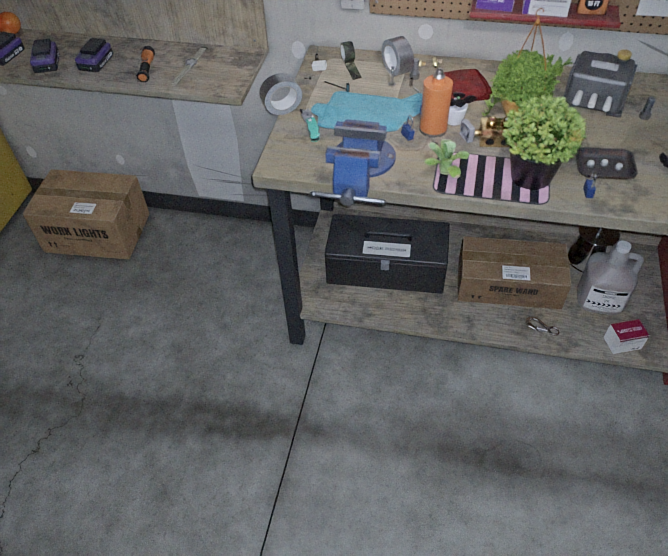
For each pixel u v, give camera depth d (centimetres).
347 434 229.2
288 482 218.8
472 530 206.9
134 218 285.8
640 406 232.4
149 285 275.1
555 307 237.1
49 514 214.5
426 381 241.6
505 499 212.8
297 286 227.8
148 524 211.3
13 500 217.8
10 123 281.9
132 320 263.8
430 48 215.9
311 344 253.7
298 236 290.4
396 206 267.4
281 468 222.0
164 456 226.1
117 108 263.2
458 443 225.7
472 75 207.8
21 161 299.4
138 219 290.0
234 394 240.7
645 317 234.2
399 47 200.7
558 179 176.9
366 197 166.2
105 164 289.7
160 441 229.7
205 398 240.0
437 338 233.8
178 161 279.3
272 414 235.0
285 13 216.6
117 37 233.8
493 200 172.5
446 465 220.8
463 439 226.6
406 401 236.6
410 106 198.7
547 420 230.1
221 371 247.2
